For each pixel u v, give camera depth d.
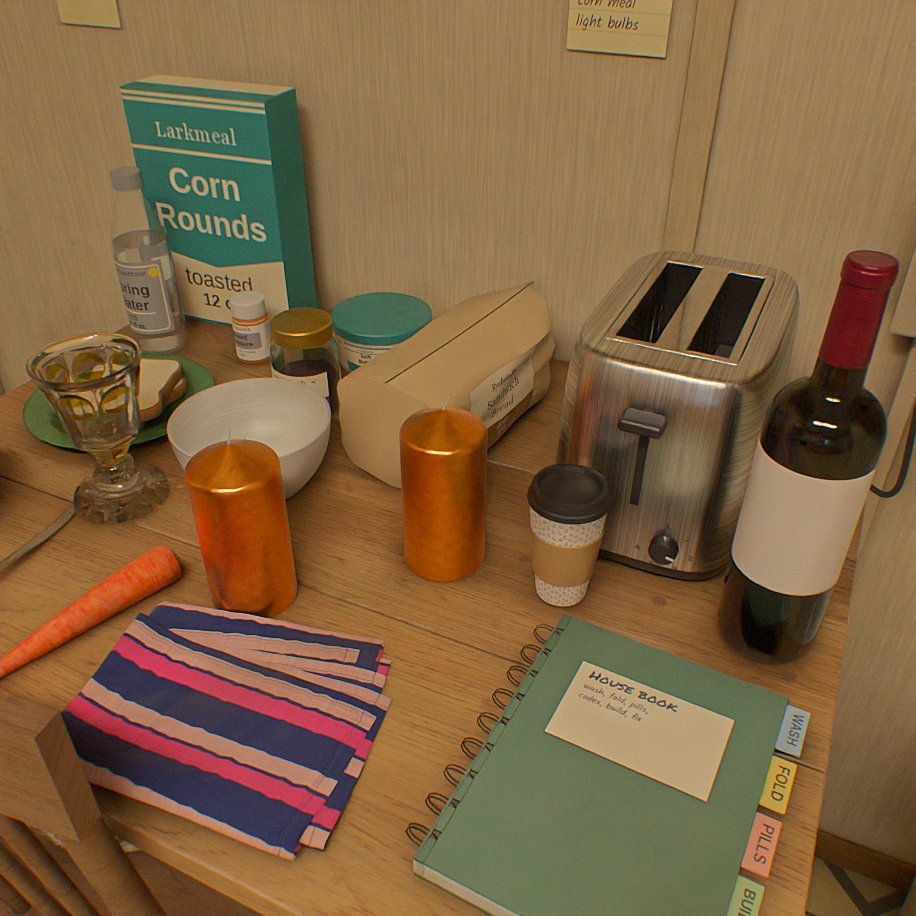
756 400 0.640
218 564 0.656
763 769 0.558
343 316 1.002
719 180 0.869
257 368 1.029
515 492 0.830
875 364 0.897
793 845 0.535
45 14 1.129
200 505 0.626
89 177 1.247
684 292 0.816
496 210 0.993
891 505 0.971
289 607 0.703
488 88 0.923
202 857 0.528
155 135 1.003
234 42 1.028
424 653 0.663
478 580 0.730
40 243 1.369
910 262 0.831
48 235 1.351
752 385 0.633
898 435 0.912
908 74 0.753
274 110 0.949
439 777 0.574
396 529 0.785
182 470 0.859
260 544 0.648
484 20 0.888
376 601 0.709
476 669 0.650
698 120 0.842
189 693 0.620
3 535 0.777
